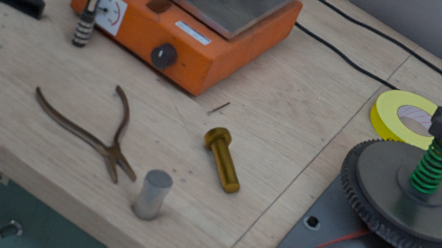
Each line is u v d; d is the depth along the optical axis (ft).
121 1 4.514
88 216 3.810
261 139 4.539
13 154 3.845
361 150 4.398
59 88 4.240
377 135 4.945
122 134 4.148
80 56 4.465
